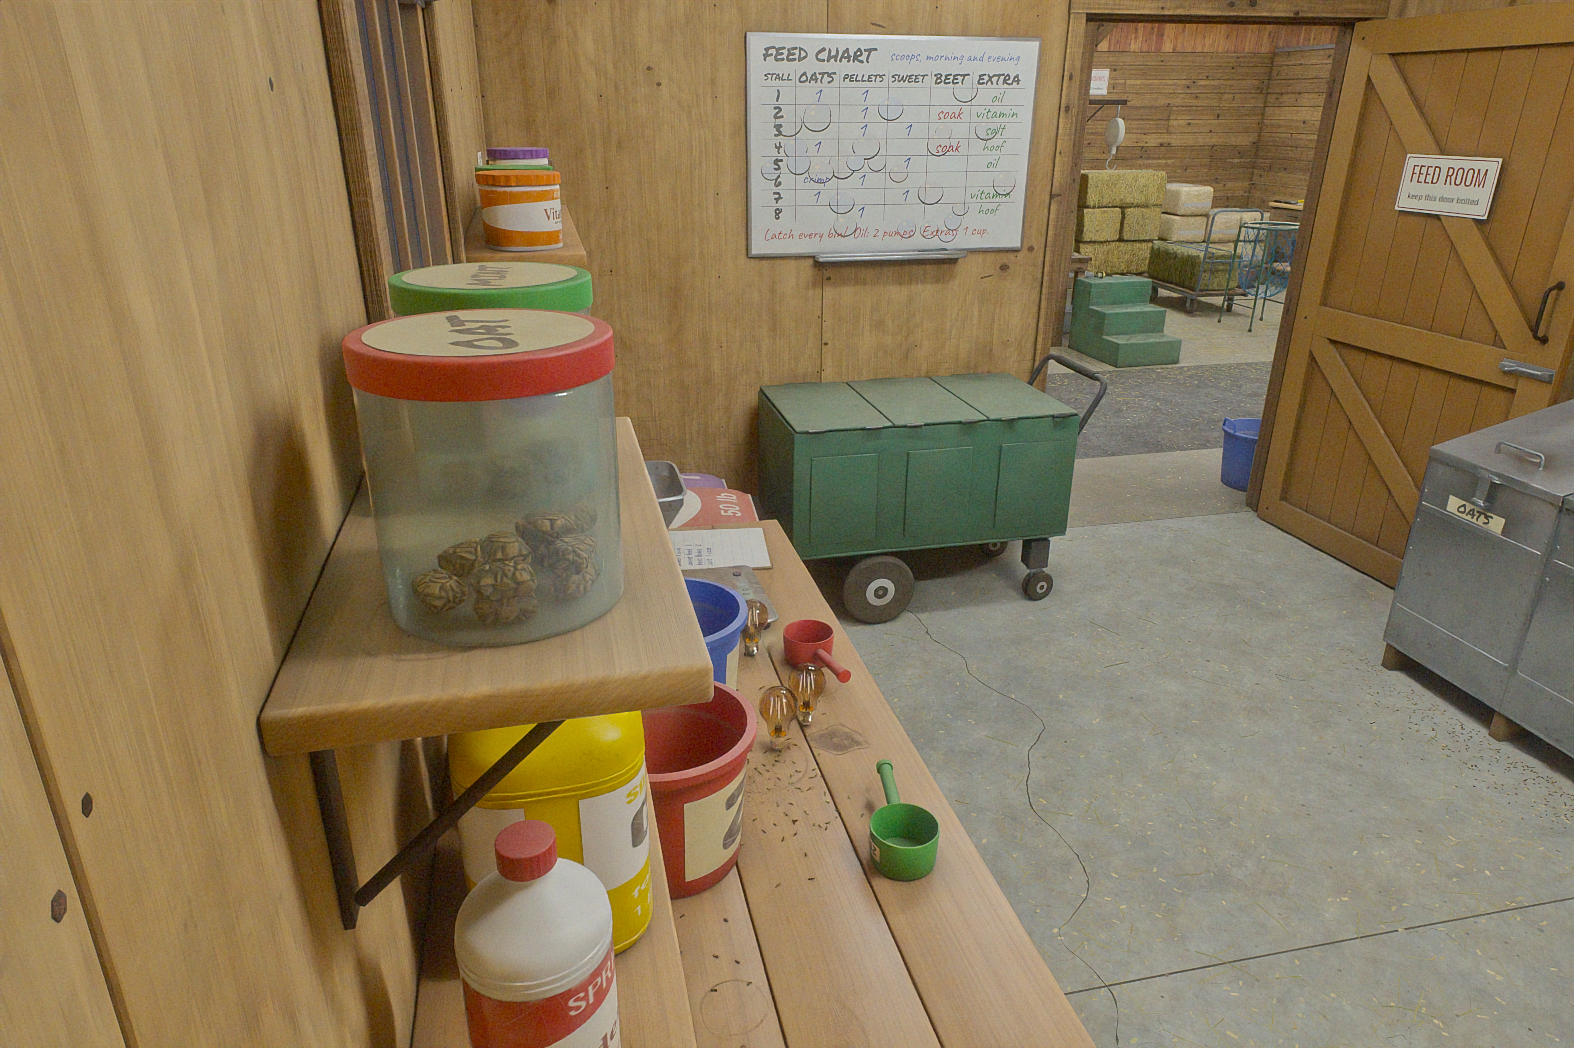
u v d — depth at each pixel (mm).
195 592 387
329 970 535
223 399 440
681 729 1420
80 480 303
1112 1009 2244
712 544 2308
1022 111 3928
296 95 635
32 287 285
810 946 1218
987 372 4316
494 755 723
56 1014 267
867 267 4026
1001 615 3960
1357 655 3695
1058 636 3806
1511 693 3131
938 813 1447
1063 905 2530
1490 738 3220
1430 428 3973
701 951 1210
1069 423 3743
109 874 301
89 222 325
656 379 3995
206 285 431
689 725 1416
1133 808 2880
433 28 1562
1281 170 11678
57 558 285
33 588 271
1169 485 5330
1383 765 3082
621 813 764
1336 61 4292
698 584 1683
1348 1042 2176
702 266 3875
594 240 3750
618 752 746
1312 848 2735
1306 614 3988
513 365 451
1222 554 4514
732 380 4068
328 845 551
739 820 1321
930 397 3905
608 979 619
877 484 3651
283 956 459
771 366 4085
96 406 318
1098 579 4267
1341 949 2412
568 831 750
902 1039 1100
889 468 3639
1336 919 2500
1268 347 8382
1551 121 3430
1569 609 2932
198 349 414
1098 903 2538
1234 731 3239
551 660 489
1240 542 4640
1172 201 11187
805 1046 1091
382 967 667
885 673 3549
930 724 3260
